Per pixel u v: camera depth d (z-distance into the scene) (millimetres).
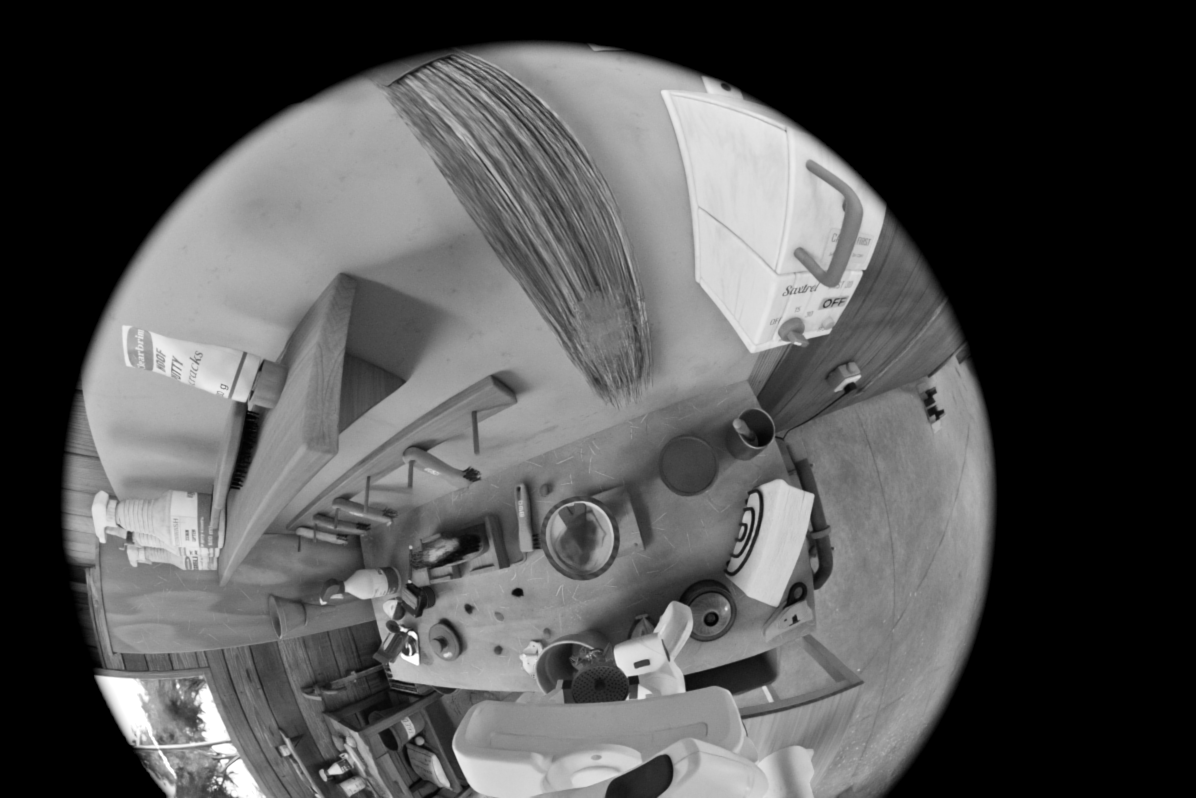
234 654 866
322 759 984
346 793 838
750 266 106
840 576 820
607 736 140
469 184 86
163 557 238
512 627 622
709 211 98
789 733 280
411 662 764
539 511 615
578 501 410
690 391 459
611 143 67
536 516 617
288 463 106
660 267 186
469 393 321
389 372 256
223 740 506
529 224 115
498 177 80
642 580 511
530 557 616
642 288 202
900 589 551
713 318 260
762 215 59
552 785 121
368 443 377
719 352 337
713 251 134
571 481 589
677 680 280
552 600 586
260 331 134
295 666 1201
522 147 63
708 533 464
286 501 140
